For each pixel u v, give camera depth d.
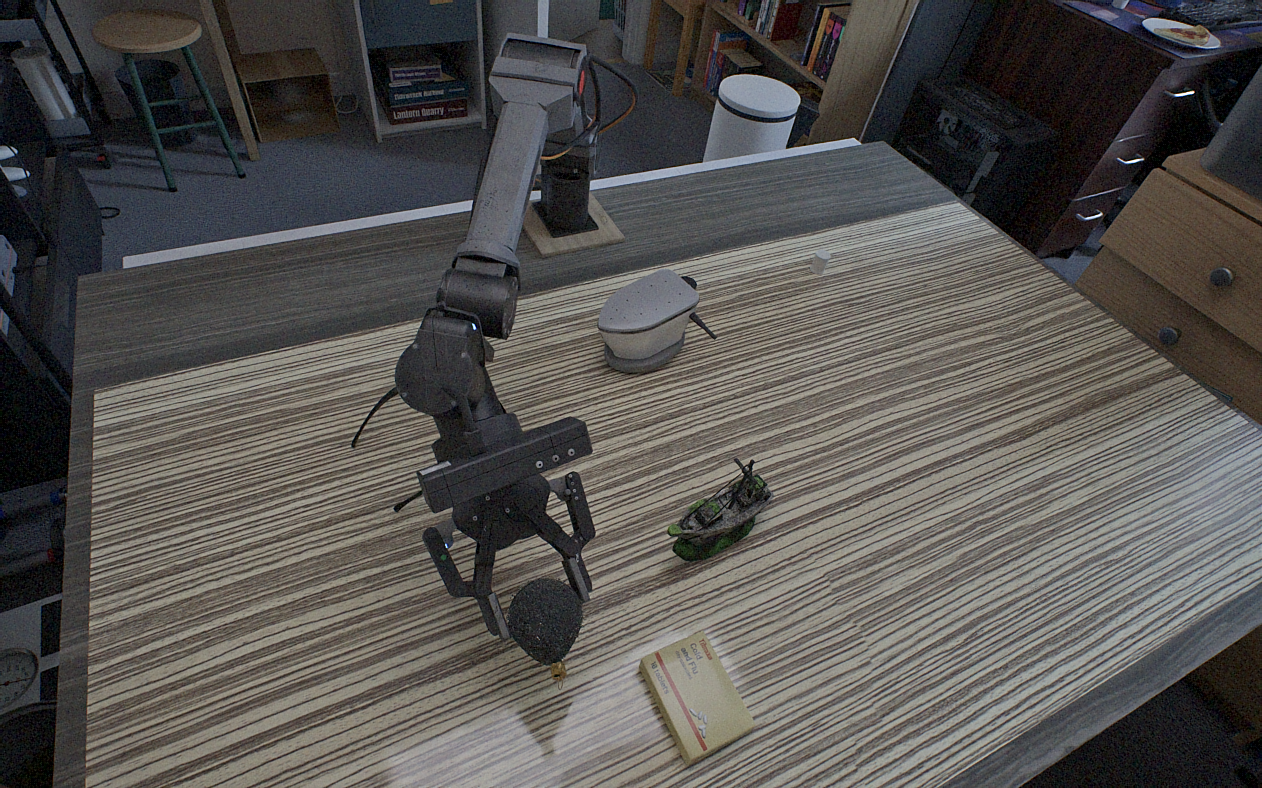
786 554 0.715
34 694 1.146
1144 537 0.776
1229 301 1.120
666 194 1.161
